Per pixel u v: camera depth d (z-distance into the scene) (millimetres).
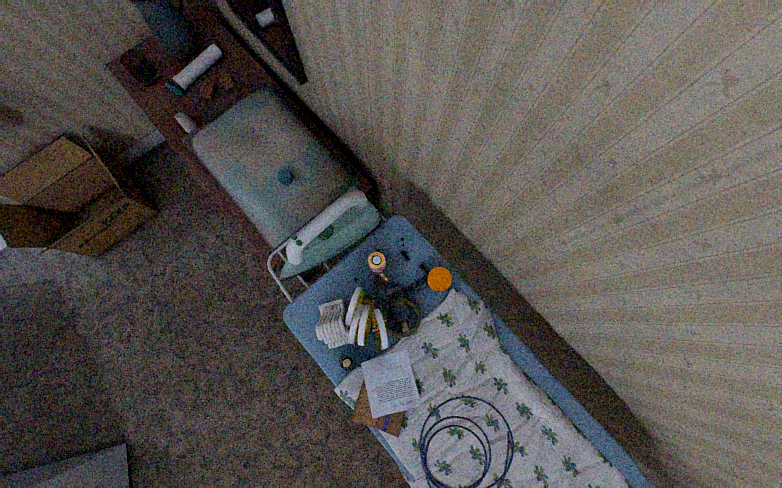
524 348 727
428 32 470
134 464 1464
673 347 514
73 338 1585
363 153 1131
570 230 519
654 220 383
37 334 1589
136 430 1495
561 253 584
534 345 1073
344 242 753
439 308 745
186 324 1599
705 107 270
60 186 1549
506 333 734
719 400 513
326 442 1484
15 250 1681
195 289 1637
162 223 1713
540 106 402
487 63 422
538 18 330
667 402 644
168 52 1336
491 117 486
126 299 1626
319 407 1516
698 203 329
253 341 1582
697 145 294
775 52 219
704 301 406
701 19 237
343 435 1490
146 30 1375
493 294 1051
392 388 708
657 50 270
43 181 1485
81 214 1719
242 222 1176
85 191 1656
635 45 280
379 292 757
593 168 402
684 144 302
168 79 1308
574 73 339
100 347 1575
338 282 763
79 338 1585
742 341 401
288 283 1644
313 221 669
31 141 1395
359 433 1492
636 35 274
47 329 1594
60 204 1618
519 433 690
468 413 699
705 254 361
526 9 334
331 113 1110
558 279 655
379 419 693
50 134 1424
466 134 567
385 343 662
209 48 1282
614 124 342
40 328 1595
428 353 726
